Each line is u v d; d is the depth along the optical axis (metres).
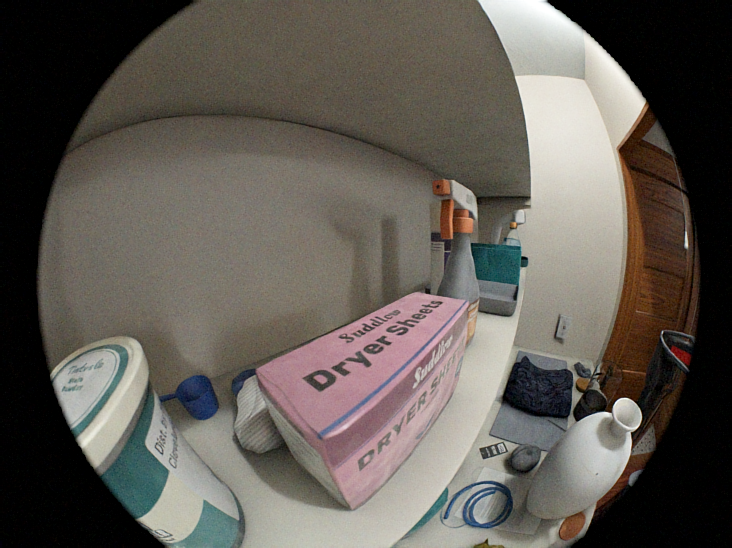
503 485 0.265
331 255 0.341
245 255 0.237
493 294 0.480
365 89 0.176
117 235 0.101
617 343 0.433
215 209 0.197
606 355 0.482
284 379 0.082
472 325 0.262
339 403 0.069
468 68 0.115
